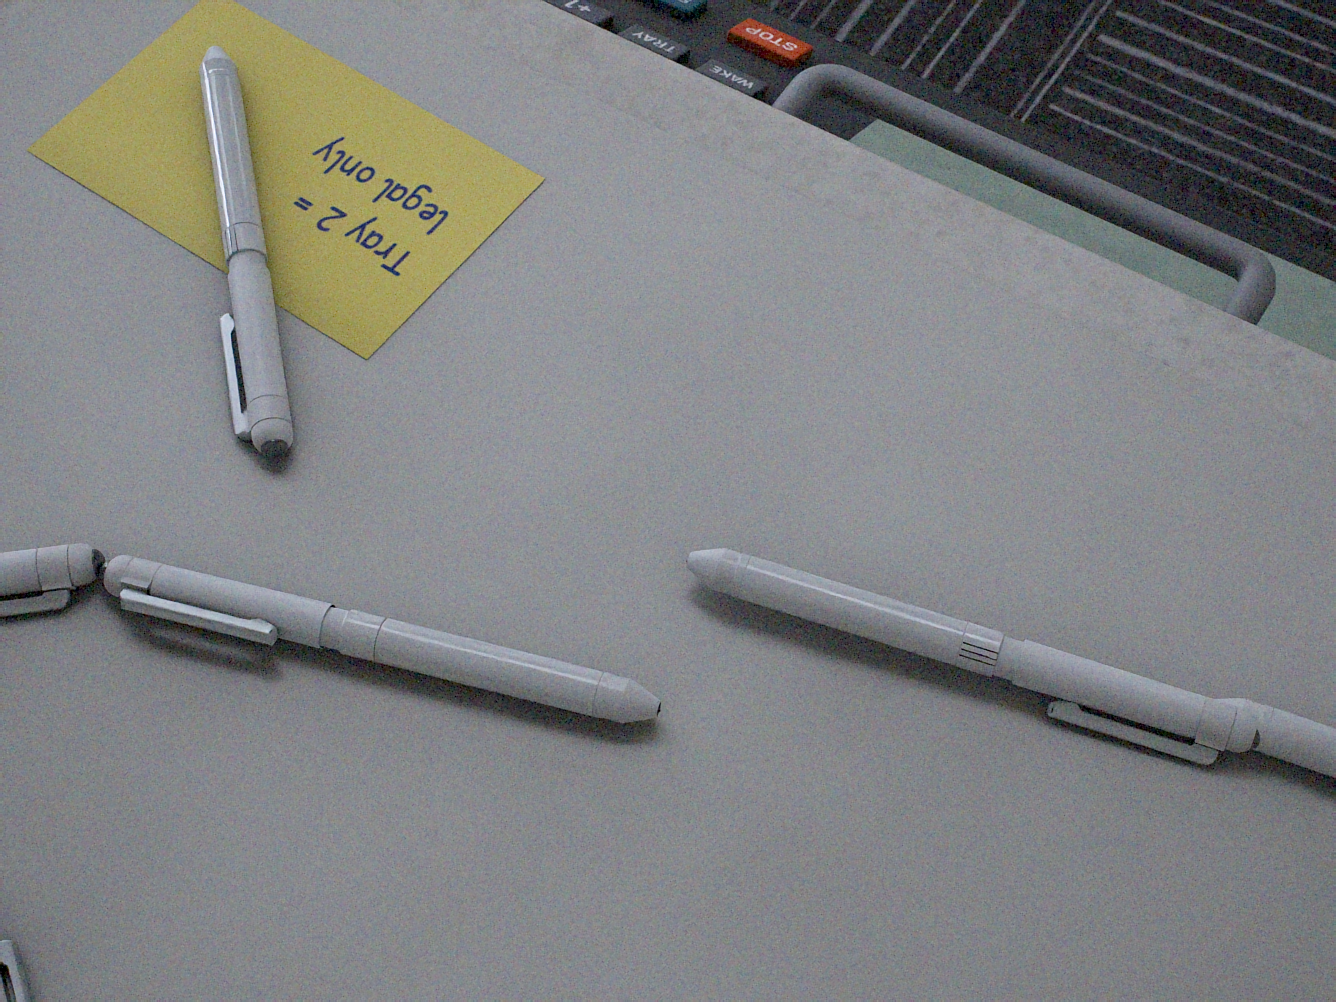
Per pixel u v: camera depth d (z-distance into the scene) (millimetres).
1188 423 559
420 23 634
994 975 480
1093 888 491
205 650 523
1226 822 500
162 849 496
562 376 567
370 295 580
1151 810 501
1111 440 556
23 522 543
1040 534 541
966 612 529
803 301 580
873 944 484
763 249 589
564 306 579
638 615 528
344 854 495
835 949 483
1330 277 711
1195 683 519
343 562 536
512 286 582
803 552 538
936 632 512
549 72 624
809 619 520
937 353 571
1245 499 546
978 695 517
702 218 595
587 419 559
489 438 556
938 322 576
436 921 487
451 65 625
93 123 612
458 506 545
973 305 579
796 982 479
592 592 532
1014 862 494
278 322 576
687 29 757
